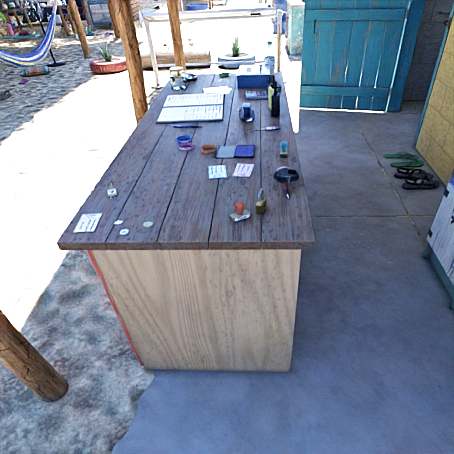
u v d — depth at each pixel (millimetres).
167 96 2171
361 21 3563
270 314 1349
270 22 9699
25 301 2064
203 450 1390
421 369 1615
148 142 1644
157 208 1211
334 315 1880
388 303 1925
